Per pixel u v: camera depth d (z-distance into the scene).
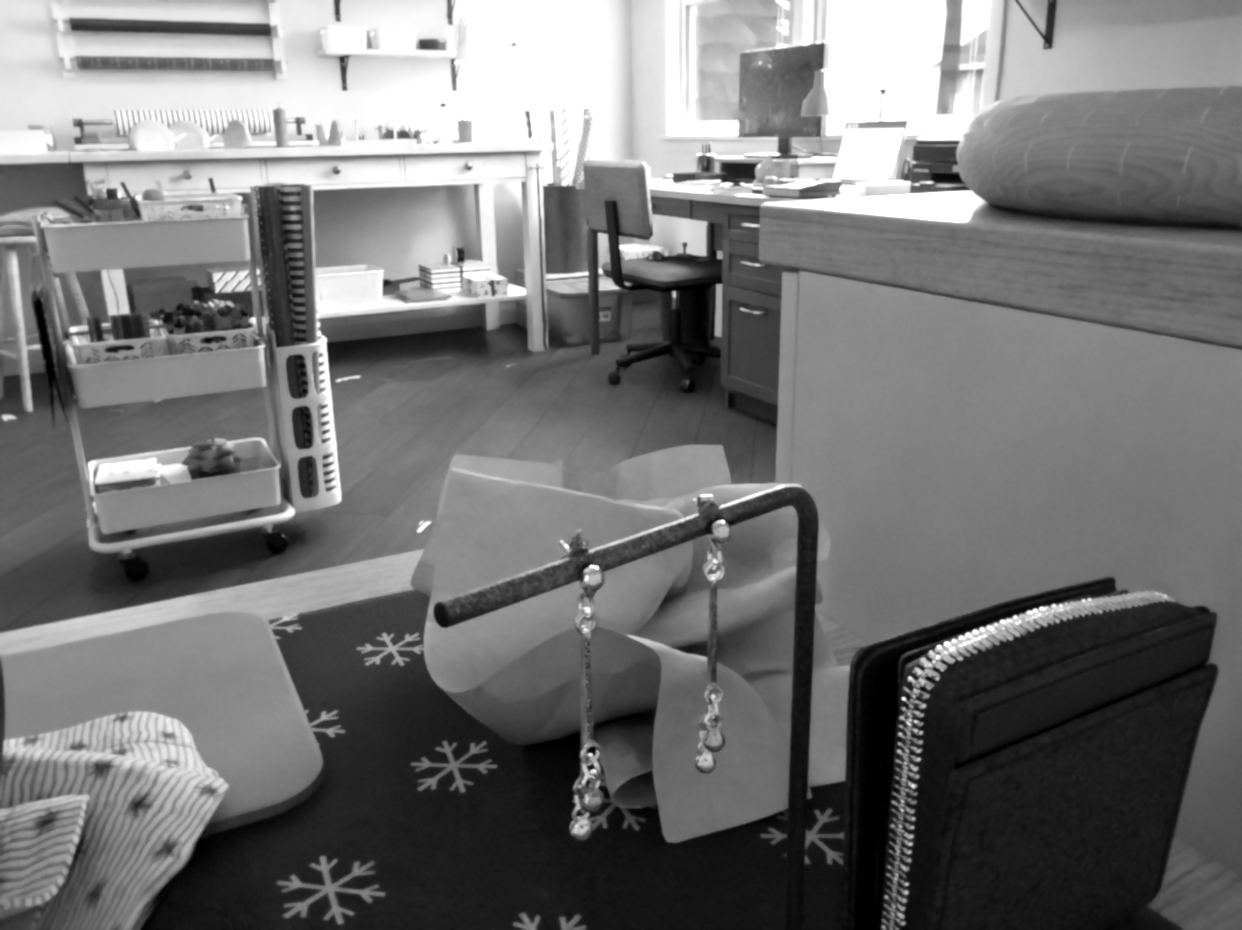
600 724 0.358
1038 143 0.503
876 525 0.600
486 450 3.183
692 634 0.387
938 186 2.792
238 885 0.293
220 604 0.471
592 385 3.974
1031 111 0.517
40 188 4.182
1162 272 0.415
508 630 0.348
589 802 0.168
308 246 2.340
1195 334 0.407
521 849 0.306
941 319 0.528
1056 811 0.229
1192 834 0.443
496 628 0.347
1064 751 0.220
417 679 0.403
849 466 0.614
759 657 0.414
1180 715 0.242
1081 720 0.220
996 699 0.205
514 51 4.601
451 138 4.902
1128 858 0.253
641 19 5.073
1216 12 2.578
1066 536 0.479
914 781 0.214
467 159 4.217
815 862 0.299
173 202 2.149
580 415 3.557
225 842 0.311
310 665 0.415
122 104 4.237
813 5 3.977
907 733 0.213
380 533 2.535
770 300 3.254
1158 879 0.265
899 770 0.218
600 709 0.342
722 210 3.425
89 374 2.161
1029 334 0.480
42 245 2.162
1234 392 0.397
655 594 0.383
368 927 0.277
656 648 0.308
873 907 0.246
